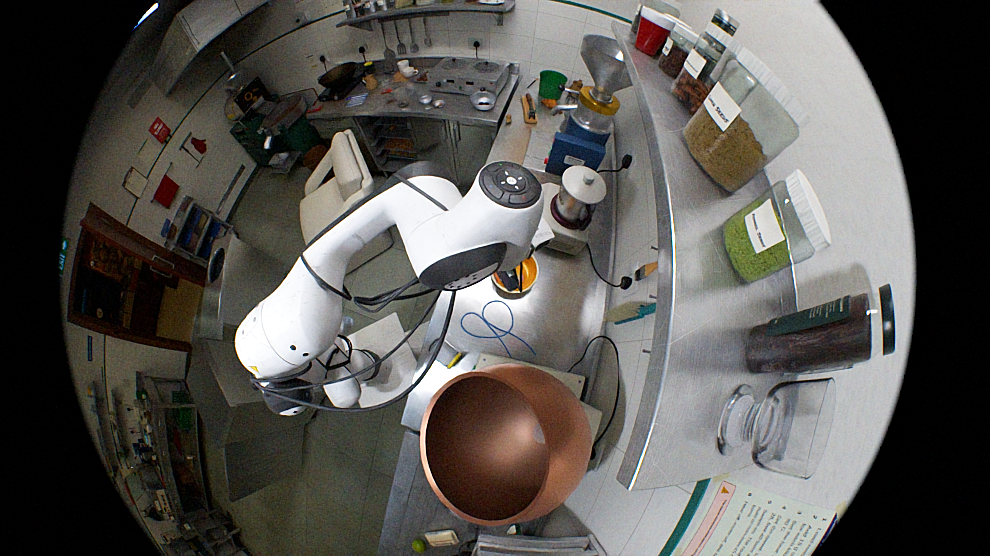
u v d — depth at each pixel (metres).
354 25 0.946
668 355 0.160
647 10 0.235
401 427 1.525
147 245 0.782
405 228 0.279
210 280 1.026
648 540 0.201
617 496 0.369
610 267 0.859
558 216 0.833
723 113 0.149
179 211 1.098
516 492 0.429
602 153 0.846
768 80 0.071
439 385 0.829
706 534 0.111
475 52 1.290
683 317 0.169
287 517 1.080
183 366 1.335
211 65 0.762
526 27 1.025
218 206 1.796
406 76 1.357
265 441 0.900
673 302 0.173
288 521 1.061
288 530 1.007
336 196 1.511
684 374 0.154
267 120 1.606
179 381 1.185
